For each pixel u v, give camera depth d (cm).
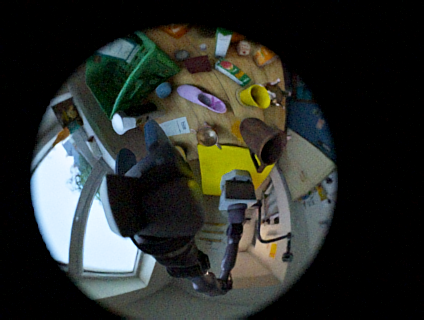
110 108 8.0
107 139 17.8
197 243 69.0
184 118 24.5
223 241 56.4
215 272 25.2
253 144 12.3
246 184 31.6
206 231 74.2
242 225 22.7
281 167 42.9
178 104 19.3
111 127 17.7
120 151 7.2
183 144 36.3
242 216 25.2
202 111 20.1
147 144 5.1
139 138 35.7
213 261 40.9
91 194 16.1
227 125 21.3
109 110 8.2
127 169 8.0
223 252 45.5
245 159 27.8
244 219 24.4
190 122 25.7
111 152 19.4
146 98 16.0
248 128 12.2
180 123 27.0
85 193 11.3
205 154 34.9
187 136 31.9
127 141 29.0
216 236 65.6
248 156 25.7
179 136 32.9
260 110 7.2
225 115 18.1
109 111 8.4
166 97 16.5
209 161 37.6
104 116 10.5
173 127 29.3
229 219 29.0
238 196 29.3
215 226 75.6
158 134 5.1
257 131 9.1
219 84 7.3
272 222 46.0
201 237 73.2
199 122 24.8
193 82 9.2
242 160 29.1
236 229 22.6
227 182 36.6
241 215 25.6
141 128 31.7
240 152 26.4
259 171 14.6
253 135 11.0
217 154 32.6
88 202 12.7
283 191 33.4
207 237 69.9
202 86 10.2
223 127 22.8
